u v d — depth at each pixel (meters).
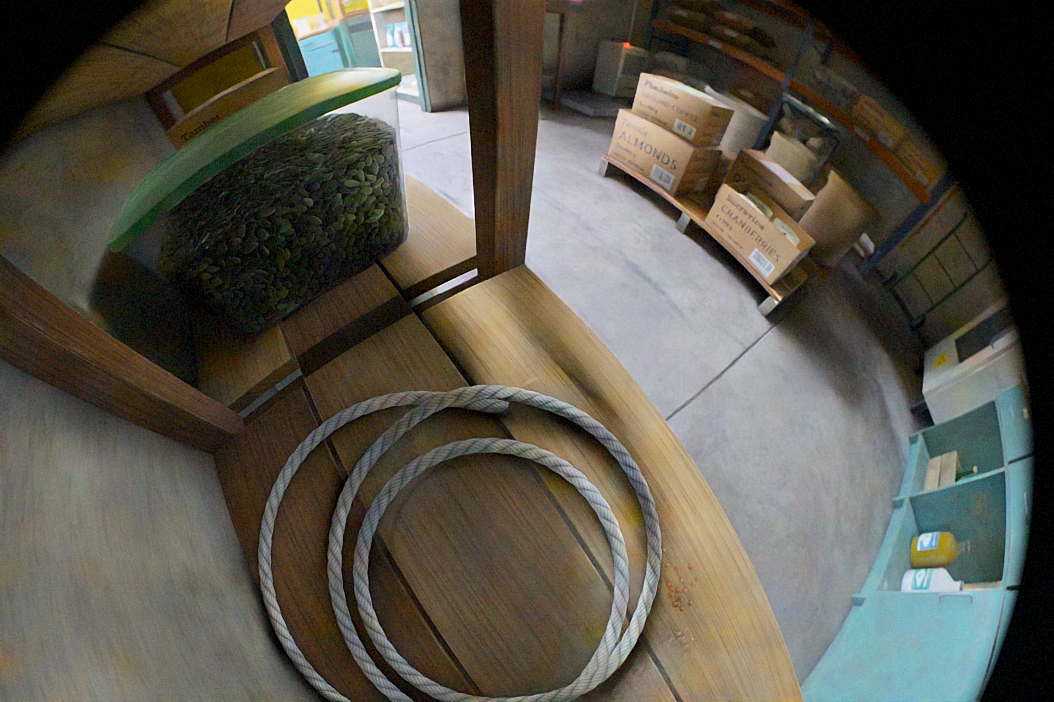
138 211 0.119
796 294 0.871
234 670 0.162
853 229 0.511
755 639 0.200
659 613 0.218
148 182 0.148
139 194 0.140
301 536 0.249
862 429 0.704
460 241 0.322
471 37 0.088
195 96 0.454
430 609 0.231
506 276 0.304
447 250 0.318
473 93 0.133
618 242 0.931
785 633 0.580
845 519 0.635
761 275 0.757
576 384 0.269
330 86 0.145
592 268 0.898
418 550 0.243
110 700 0.064
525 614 0.226
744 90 0.745
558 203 0.998
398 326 0.294
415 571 0.239
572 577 0.231
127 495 0.149
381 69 0.146
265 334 0.306
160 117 0.274
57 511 0.084
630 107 1.430
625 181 1.051
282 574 0.242
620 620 0.209
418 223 0.336
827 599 0.581
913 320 0.763
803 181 0.941
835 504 0.654
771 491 0.691
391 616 0.231
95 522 0.112
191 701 0.112
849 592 0.568
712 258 0.913
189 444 0.240
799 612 0.589
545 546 0.238
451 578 0.236
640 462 0.250
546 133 1.204
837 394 0.747
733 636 0.204
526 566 0.235
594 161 1.104
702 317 0.839
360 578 0.228
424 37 0.802
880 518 0.608
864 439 0.693
